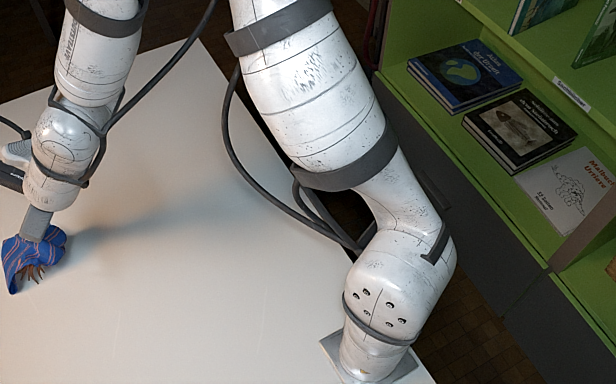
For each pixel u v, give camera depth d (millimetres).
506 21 1112
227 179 937
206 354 734
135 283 802
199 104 1059
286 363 729
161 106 1054
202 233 864
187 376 712
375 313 478
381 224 504
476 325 1526
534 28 1100
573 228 1209
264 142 994
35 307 769
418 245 460
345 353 657
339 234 491
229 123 1025
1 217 874
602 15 896
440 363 1453
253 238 860
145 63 1143
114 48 391
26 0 2630
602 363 1084
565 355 1207
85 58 396
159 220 878
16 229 859
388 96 1573
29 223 627
